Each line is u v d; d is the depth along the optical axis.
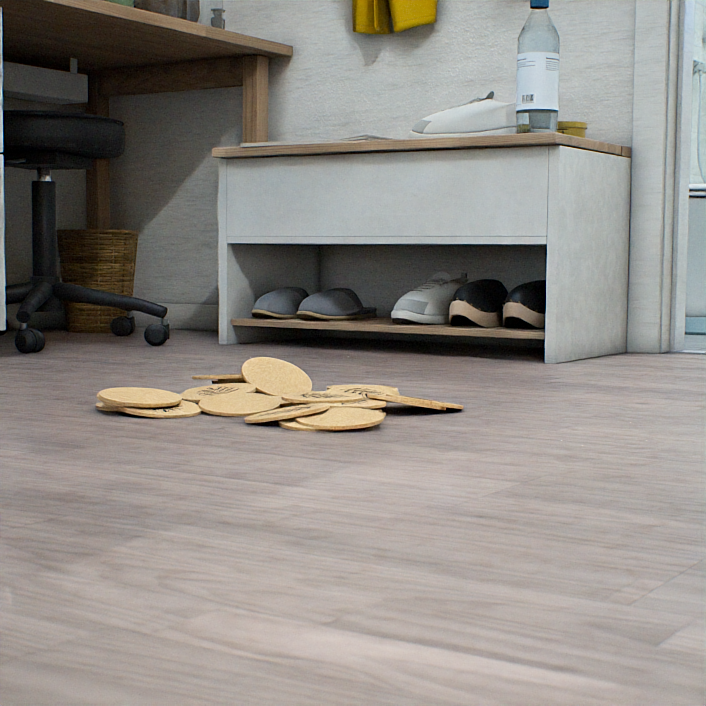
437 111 2.830
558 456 1.258
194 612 0.703
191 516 0.958
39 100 3.088
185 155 3.223
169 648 0.639
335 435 1.389
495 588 0.759
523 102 2.339
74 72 3.068
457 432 1.421
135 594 0.739
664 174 2.563
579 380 2.020
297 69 3.023
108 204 3.308
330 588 0.756
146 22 2.591
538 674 0.604
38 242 2.704
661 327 2.587
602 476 1.146
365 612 0.706
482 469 1.178
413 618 0.695
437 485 1.095
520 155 2.335
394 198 2.484
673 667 0.616
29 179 3.216
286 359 2.371
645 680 0.597
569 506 1.008
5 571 0.790
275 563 0.816
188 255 3.239
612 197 2.510
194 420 1.503
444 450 1.290
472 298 2.465
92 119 2.605
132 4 2.671
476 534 0.905
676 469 1.187
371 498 1.034
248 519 0.949
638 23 2.557
